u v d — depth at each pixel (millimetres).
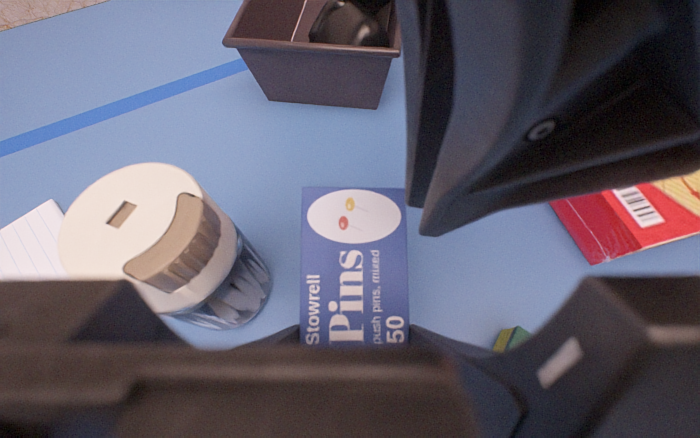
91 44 351
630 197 193
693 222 184
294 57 246
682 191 194
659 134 61
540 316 203
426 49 68
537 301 208
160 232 118
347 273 141
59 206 253
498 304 208
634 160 80
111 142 283
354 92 274
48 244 231
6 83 325
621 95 66
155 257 114
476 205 103
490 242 228
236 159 270
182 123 291
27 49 350
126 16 375
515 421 55
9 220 248
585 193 88
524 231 231
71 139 286
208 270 134
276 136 281
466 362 75
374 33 250
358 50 225
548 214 237
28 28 369
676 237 181
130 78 323
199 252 124
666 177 75
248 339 202
